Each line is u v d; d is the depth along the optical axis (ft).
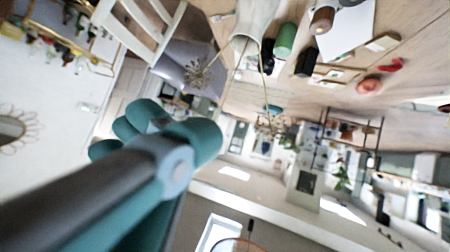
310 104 11.560
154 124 0.269
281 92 10.799
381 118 10.624
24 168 7.074
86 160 8.968
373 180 23.267
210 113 21.966
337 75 2.628
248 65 3.207
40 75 6.702
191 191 11.814
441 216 14.509
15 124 6.505
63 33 6.989
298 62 2.375
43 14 6.492
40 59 6.617
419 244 16.681
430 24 1.639
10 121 6.398
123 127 0.317
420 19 1.608
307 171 16.400
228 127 29.427
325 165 16.230
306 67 2.212
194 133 0.180
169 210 0.185
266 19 1.418
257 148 30.459
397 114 9.468
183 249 9.448
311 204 15.922
